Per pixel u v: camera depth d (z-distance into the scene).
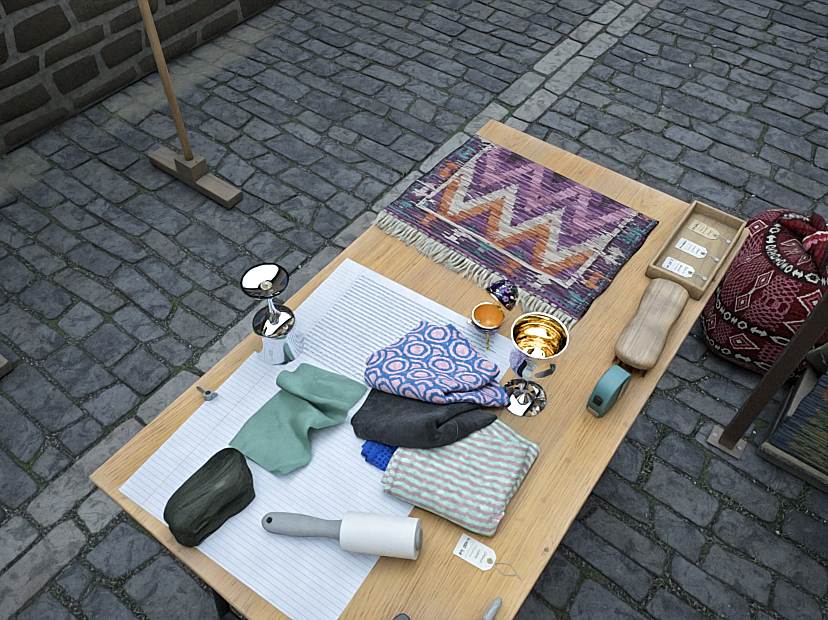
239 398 1.095
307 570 0.926
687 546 1.705
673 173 2.608
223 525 0.964
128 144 2.682
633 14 3.360
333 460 1.028
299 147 2.682
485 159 1.465
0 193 2.491
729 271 1.942
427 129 2.763
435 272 1.271
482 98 2.906
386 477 0.987
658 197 1.409
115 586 1.626
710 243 1.318
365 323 1.193
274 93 2.914
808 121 2.826
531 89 2.949
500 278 1.254
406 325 1.191
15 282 2.225
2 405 1.937
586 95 2.925
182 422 1.067
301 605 0.898
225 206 2.452
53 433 1.887
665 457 1.858
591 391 1.111
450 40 3.194
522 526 0.968
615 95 2.930
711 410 1.953
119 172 2.585
